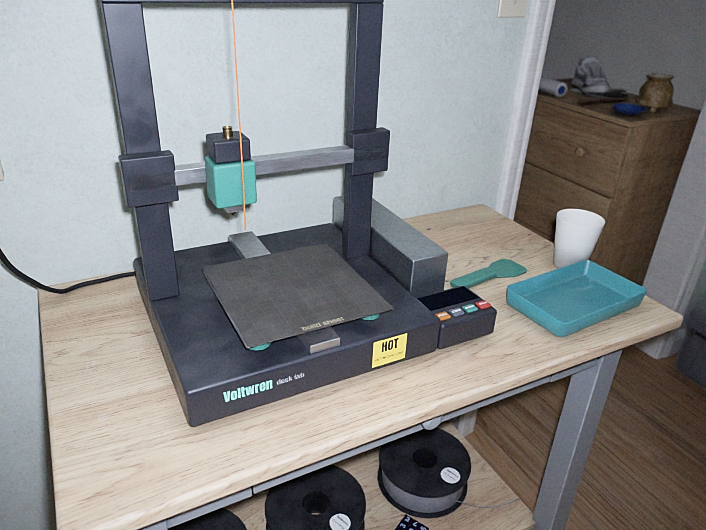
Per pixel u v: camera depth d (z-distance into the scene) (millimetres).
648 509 1495
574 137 2025
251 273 781
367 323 747
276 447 638
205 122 940
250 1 663
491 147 1255
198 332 717
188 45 876
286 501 1136
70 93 831
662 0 2063
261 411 686
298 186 1073
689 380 1961
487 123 1220
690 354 1923
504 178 1299
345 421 676
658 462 1636
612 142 1893
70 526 545
